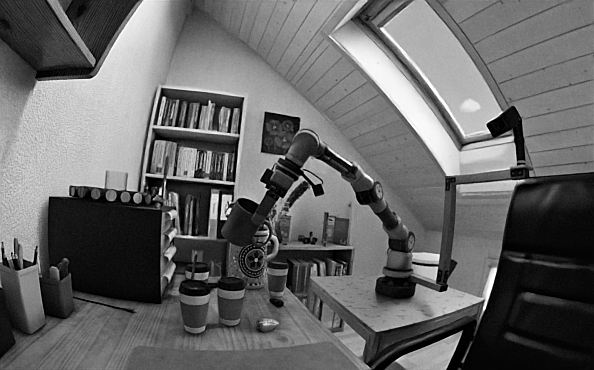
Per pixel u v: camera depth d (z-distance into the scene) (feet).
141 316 1.478
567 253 0.936
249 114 6.399
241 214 1.870
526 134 2.756
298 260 6.031
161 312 1.623
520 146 1.436
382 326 1.943
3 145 0.900
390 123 5.391
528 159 2.982
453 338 4.769
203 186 5.912
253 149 6.397
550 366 0.622
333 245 6.037
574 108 1.633
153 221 1.794
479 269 5.583
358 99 5.468
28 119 1.148
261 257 2.550
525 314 1.095
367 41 4.636
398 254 2.903
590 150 1.659
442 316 2.040
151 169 4.804
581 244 0.804
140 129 4.386
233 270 2.513
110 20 1.278
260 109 6.492
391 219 2.680
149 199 2.017
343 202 7.107
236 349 1.305
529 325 1.006
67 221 1.553
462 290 6.053
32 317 0.787
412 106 4.896
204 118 5.181
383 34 4.546
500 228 4.870
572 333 0.597
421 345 1.398
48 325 0.907
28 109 1.120
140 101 4.046
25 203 1.226
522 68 2.084
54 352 0.715
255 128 6.433
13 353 0.495
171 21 4.617
